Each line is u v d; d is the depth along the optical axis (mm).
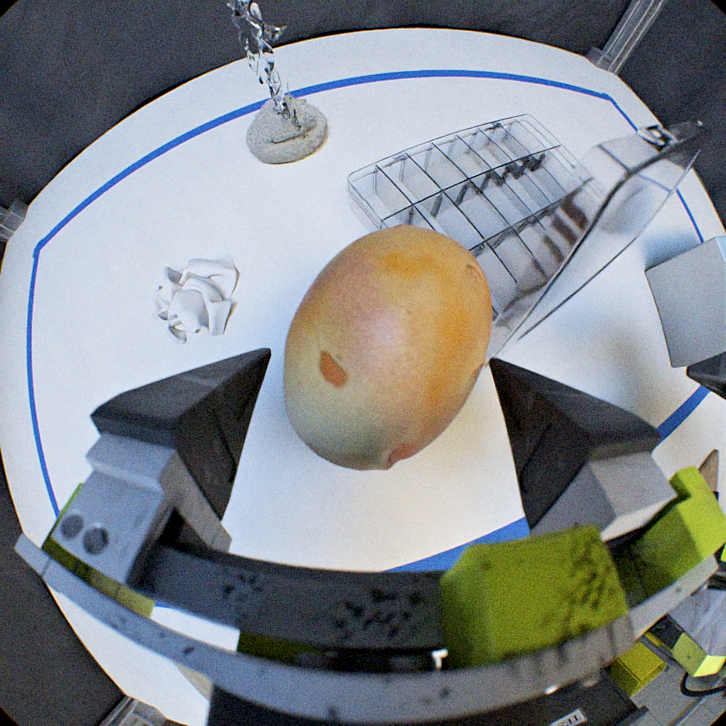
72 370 188
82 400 185
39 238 209
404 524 174
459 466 177
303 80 215
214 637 162
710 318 122
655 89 180
